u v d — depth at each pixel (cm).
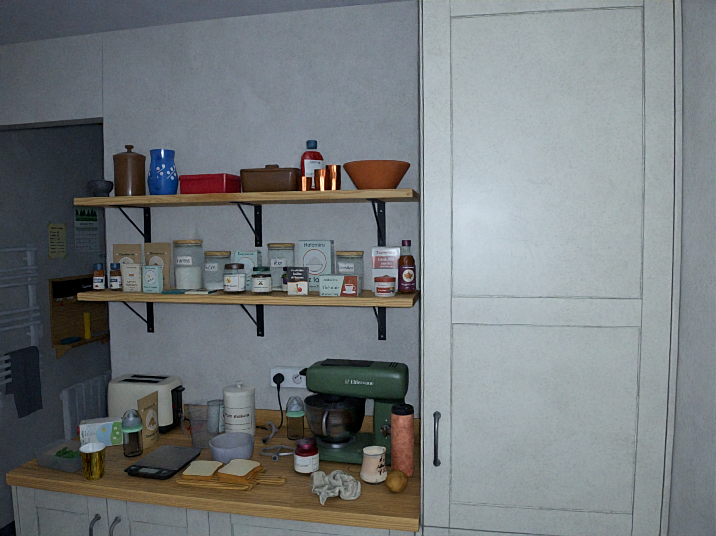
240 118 208.0
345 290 180.3
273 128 205.7
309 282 199.1
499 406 137.3
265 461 177.5
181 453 178.6
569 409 134.1
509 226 134.2
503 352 136.3
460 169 135.6
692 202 120.2
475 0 131.8
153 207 217.2
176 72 211.9
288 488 158.4
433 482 141.1
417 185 196.8
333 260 199.7
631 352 130.5
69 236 338.2
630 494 132.4
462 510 140.1
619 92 127.4
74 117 221.8
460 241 136.7
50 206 321.6
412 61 194.4
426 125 135.9
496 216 134.7
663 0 123.6
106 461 176.2
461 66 134.0
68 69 221.1
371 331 203.3
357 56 198.0
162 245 211.0
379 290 179.2
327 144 202.1
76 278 342.5
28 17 198.4
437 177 136.2
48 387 319.6
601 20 127.1
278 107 204.9
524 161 132.6
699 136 115.9
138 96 215.6
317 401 192.4
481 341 137.2
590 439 133.5
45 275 317.9
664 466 130.2
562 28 128.9
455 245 137.0
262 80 205.4
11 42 223.8
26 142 302.0
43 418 315.0
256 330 212.0
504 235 134.6
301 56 202.0
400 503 148.9
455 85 134.6
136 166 201.9
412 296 179.1
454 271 137.4
